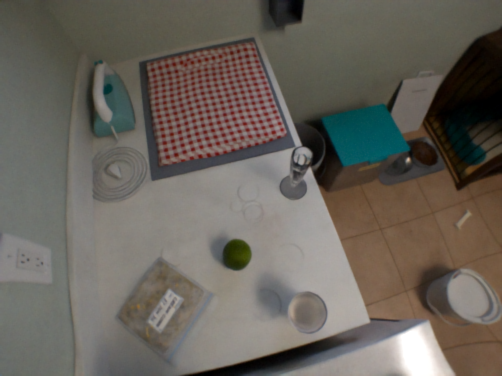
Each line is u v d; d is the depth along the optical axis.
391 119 1.426
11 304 0.405
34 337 0.429
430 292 1.409
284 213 0.715
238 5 0.890
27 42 0.599
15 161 0.478
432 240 1.572
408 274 1.501
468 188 1.697
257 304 0.629
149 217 0.722
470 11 1.138
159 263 0.659
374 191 1.710
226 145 0.791
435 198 1.678
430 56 1.337
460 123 1.669
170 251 0.684
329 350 0.601
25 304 0.425
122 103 0.803
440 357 0.509
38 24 0.660
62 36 0.757
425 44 1.245
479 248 1.533
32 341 0.425
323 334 0.599
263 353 0.588
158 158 0.787
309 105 1.498
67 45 0.779
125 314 0.606
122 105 0.799
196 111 0.846
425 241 1.572
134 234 0.704
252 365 0.674
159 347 0.582
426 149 1.816
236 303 0.631
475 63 1.408
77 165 0.700
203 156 0.785
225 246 0.627
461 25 1.188
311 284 0.643
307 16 0.993
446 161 1.747
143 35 0.898
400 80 1.489
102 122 0.767
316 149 1.563
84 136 0.775
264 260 0.668
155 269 0.649
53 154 0.625
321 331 0.602
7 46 0.543
